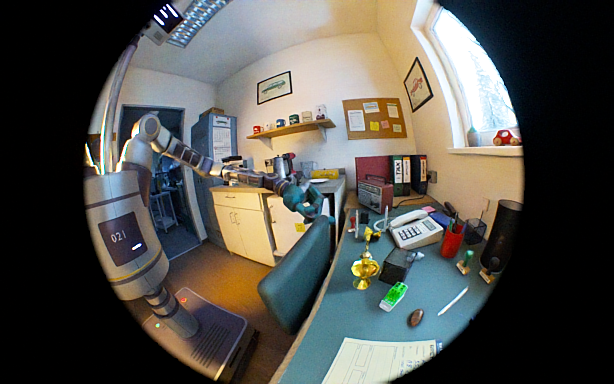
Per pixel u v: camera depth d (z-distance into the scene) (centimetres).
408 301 16.6
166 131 39.5
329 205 98.1
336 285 30.4
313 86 134.6
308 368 6.9
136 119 129.6
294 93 143.6
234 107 178.6
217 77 164.1
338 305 23.0
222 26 64.1
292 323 20.7
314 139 144.7
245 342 30.4
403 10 24.6
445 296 11.3
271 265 121.2
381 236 50.6
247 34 91.1
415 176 96.1
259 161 173.3
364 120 122.3
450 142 46.4
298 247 31.1
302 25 90.7
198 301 46.1
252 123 169.6
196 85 147.5
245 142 177.8
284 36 109.0
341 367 6.3
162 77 83.6
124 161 18.5
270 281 19.8
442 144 56.2
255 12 59.4
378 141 121.7
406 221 47.5
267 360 26.6
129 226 15.6
